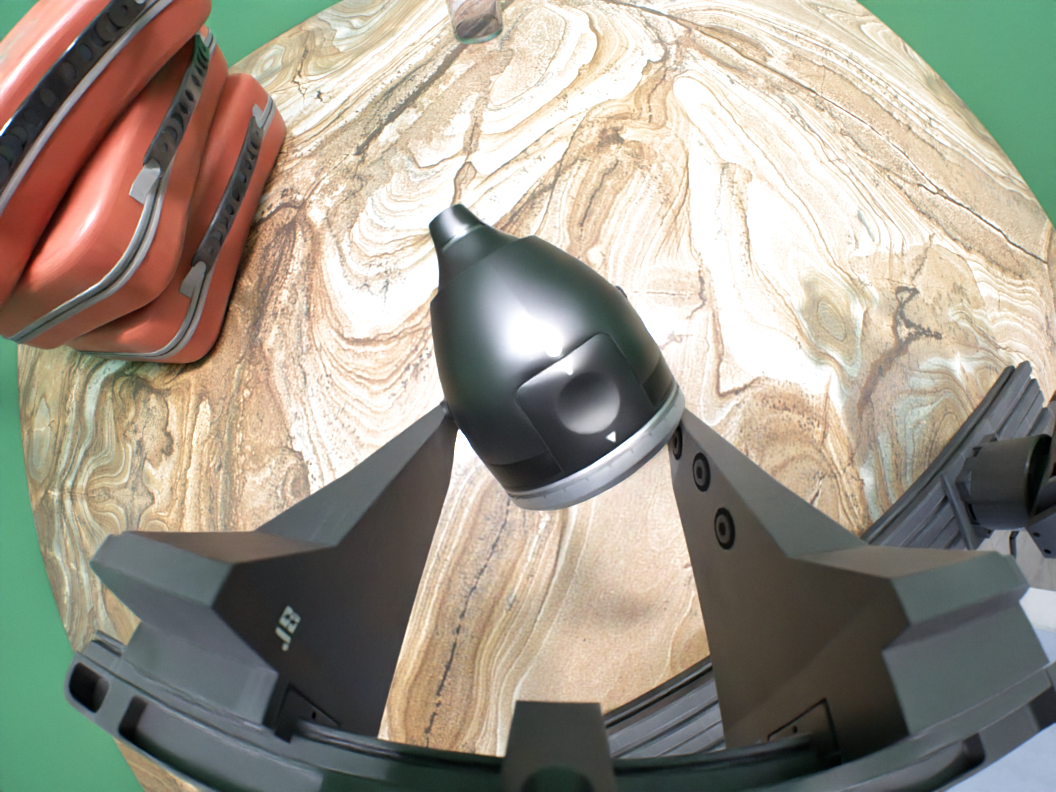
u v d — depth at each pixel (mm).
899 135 297
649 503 253
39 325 168
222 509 268
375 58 346
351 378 280
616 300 86
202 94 220
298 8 358
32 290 142
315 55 358
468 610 247
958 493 201
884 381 255
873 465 245
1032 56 178
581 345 78
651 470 257
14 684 156
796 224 282
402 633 83
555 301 79
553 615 243
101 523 272
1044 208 270
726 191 290
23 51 74
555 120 311
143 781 217
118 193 154
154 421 286
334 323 289
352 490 73
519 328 78
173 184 200
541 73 324
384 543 75
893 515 226
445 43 342
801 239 280
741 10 338
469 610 247
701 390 264
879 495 241
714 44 325
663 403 85
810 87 311
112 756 210
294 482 269
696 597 240
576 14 342
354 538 65
